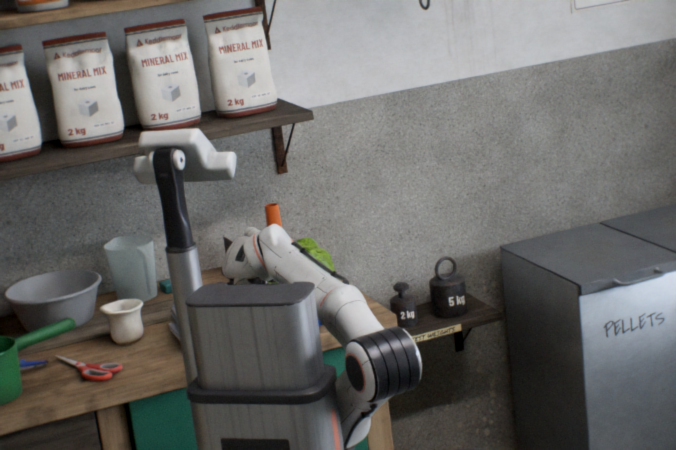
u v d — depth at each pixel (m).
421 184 3.326
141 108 2.859
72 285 2.959
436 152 3.323
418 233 3.353
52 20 2.647
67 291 2.961
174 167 2.052
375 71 3.212
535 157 3.438
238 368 1.960
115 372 2.535
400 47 3.224
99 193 3.014
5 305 2.985
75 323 2.564
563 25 3.386
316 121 3.181
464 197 3.382
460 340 3.460
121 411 2.519
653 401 3.159
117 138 2.838
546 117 3.425
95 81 2.795
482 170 3.385
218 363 1.968
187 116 2.885
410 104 3.267
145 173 2.136
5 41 2.863
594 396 3.088
